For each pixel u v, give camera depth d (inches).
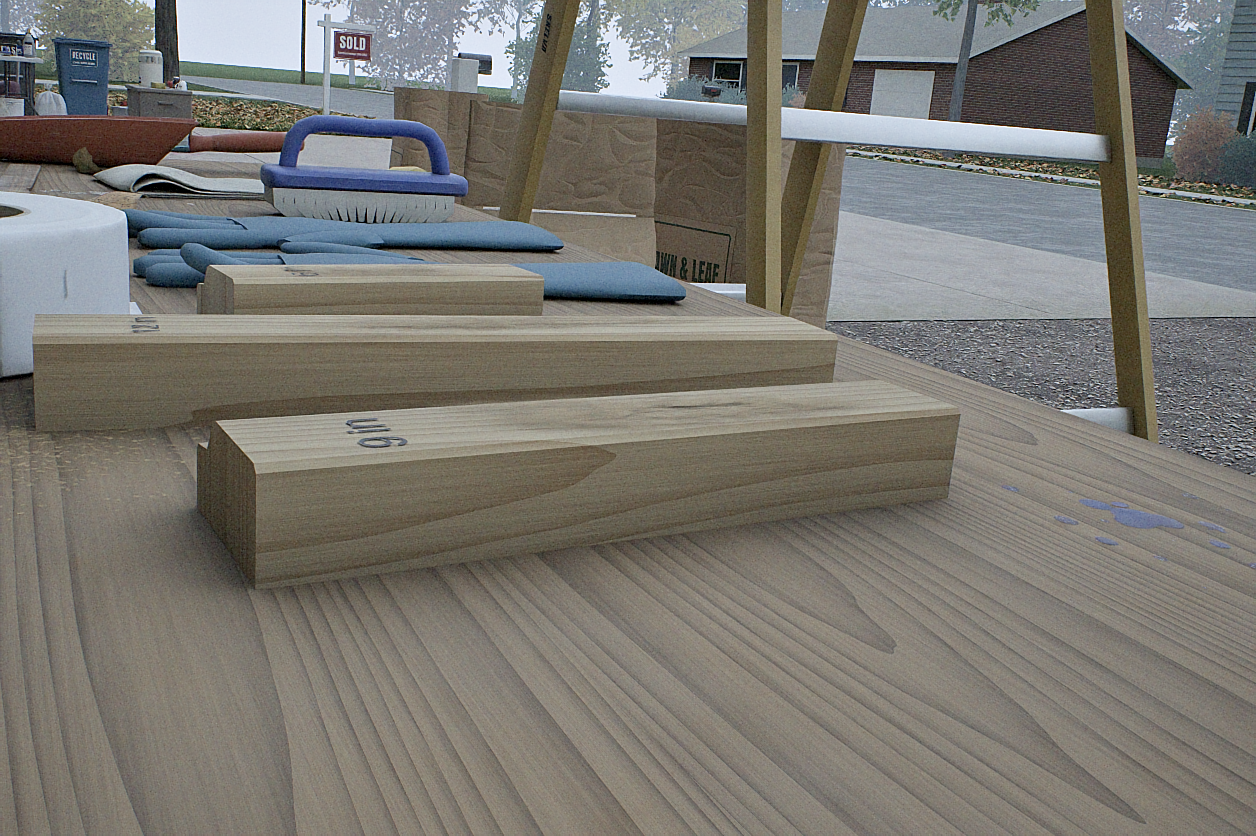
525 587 12.05
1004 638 11.81
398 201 40.19
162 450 15.29
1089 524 15.48
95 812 7.92
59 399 15.62
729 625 11.57
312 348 16.76
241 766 8.57
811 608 12.13
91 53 562.38
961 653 11.39
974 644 11.61
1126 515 15.92
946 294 249.99
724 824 8.37
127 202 36.34
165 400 16.16
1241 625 12.62
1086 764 9.58
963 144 48.51
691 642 11.14
